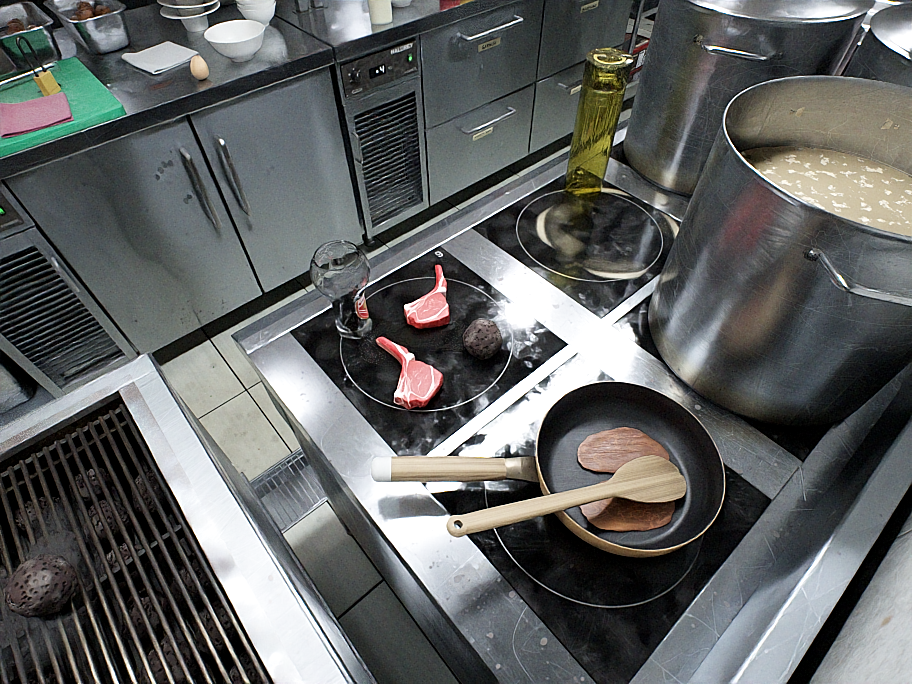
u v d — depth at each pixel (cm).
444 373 72.9
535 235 91.8
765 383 61.4
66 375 153.6
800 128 67.3
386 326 78.7
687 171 94.7
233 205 157.3
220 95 134.3
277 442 161.4
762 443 65.1
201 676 57.5
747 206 51.8
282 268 184.1
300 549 140.4
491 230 92.9
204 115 136.5
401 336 77.2
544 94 223.0
